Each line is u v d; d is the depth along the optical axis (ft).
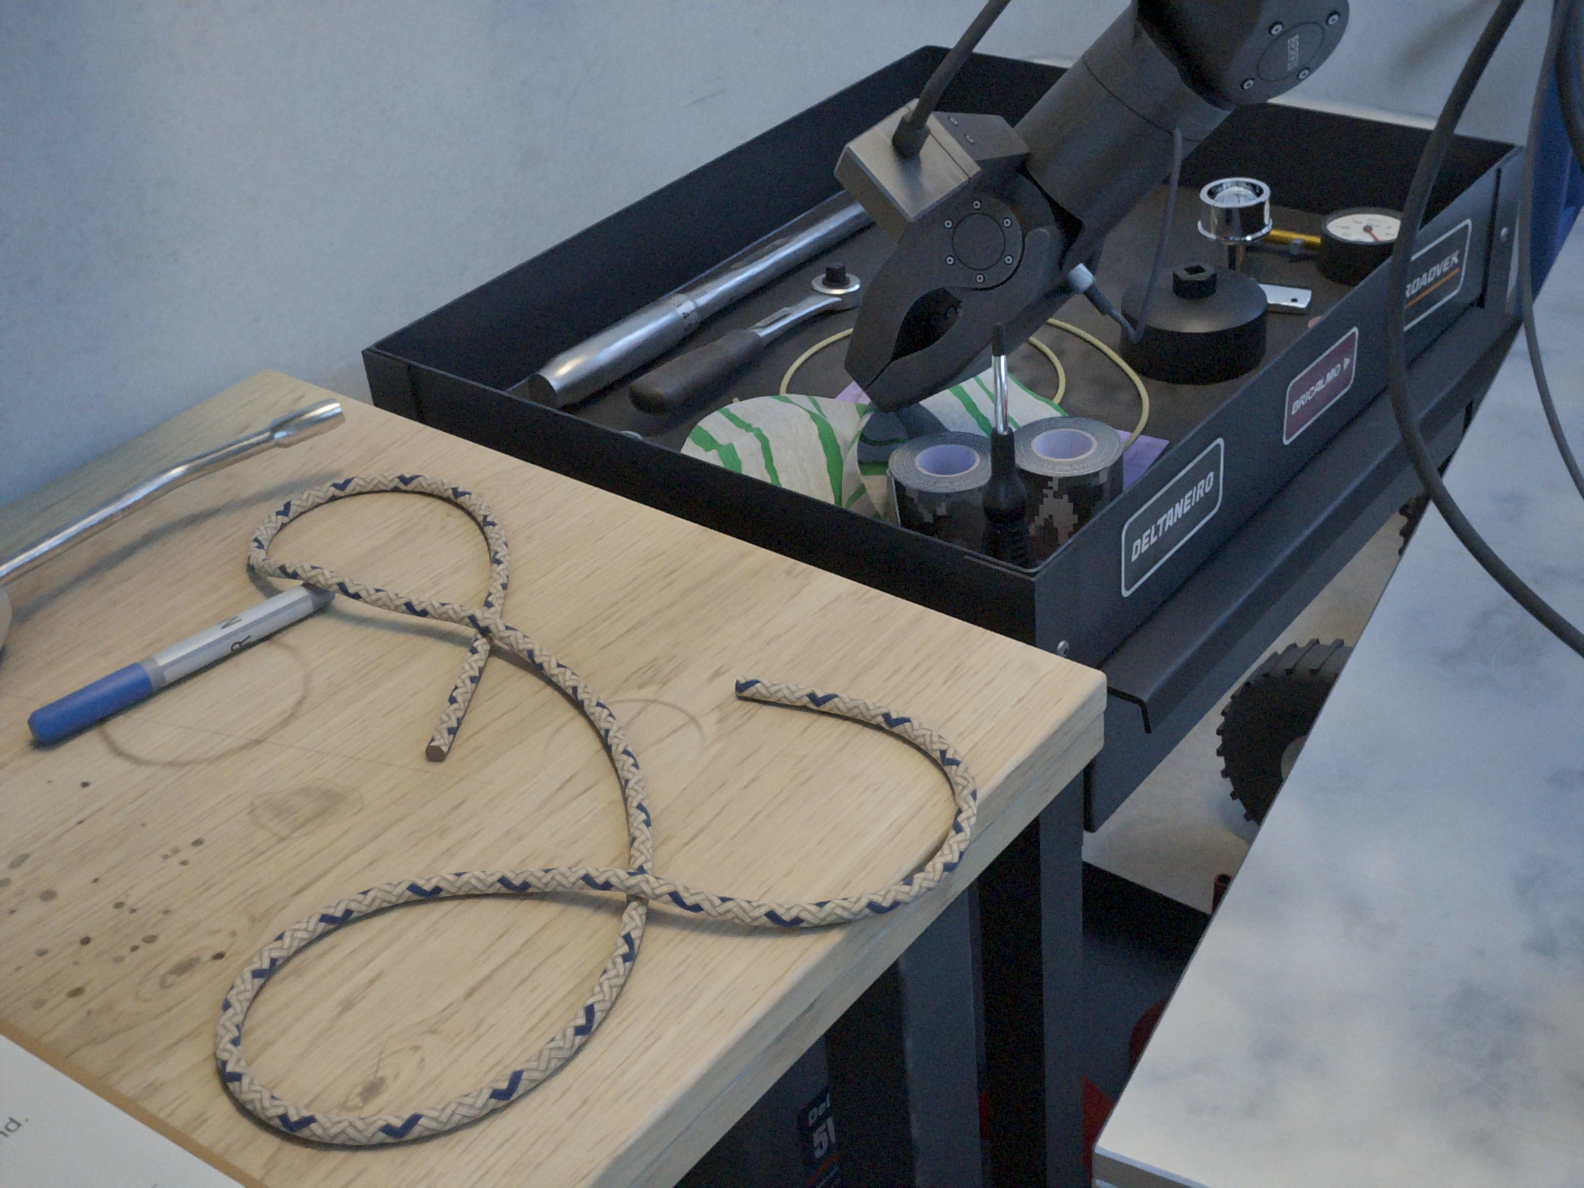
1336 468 3.393
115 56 3.092
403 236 3.665
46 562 2.973
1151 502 2.941
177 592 2.868
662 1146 2.003
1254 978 2.275
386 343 3.518
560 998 2.122
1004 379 2.736
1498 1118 2.080
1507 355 3.431
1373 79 6.978
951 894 2.357
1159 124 2.791
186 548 2.971
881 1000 2.739
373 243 3.614
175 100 3.200
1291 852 2.444
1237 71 2.711
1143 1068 2.179
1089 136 2.824
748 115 4.343
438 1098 2.020
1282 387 3.207
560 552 2.867
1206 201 3.676
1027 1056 3.267
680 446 3.540
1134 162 2.832
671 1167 2.035
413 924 2.239
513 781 2.437
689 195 4.046
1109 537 2.867
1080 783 3.027
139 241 3.225
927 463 3.125
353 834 2.378
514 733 2.518
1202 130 2.821
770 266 4.009
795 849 2.287
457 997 2.137
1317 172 4.074
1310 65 2.771
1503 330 3.749
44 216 3.077
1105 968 5.486
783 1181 4.524
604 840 2.330
